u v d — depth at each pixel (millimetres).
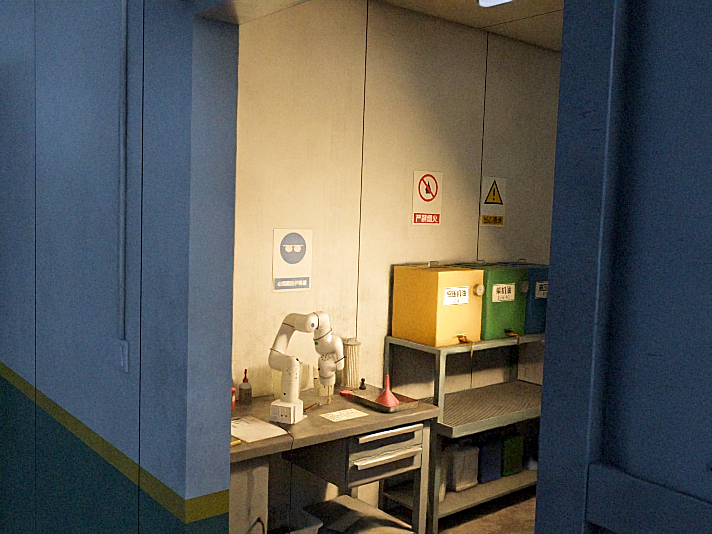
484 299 4054
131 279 1940
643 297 669
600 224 695
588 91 701
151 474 1869
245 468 2835
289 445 2914
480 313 4009
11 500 3005
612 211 703
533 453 5113
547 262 5026
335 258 3819
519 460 4516
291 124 3569
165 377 1787
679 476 646
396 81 3988
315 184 3694
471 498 4088
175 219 1720
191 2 1628
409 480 4325
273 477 3682
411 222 4153
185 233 1681
